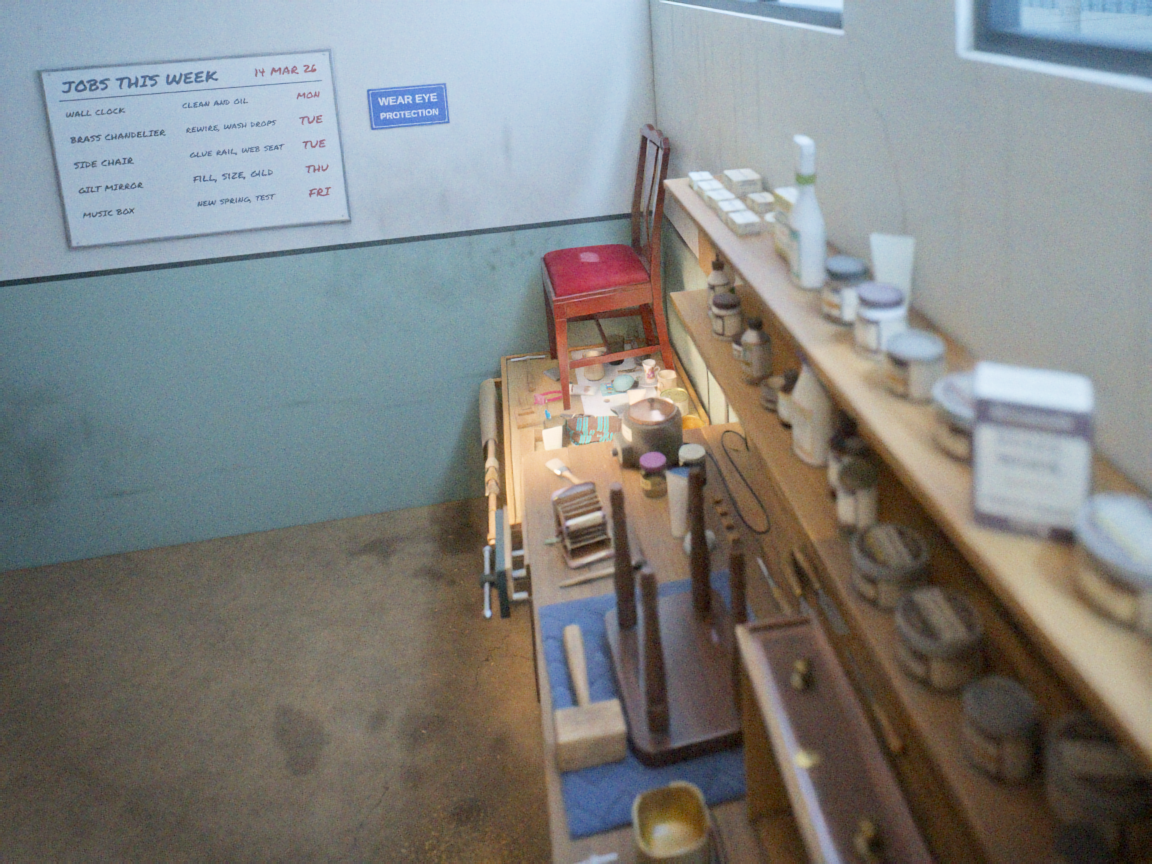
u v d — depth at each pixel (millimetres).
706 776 1420
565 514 2005
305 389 3444
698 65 2726
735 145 2381
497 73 3387
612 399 3146
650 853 1223
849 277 1331
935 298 1331
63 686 2776
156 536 3431
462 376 3547
